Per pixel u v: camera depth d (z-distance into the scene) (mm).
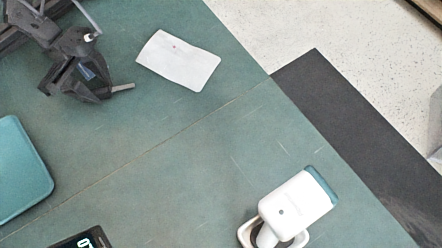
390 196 1640
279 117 805
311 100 1851
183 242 699
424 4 1966
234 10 2111
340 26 2048
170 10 938
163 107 821
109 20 928
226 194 736
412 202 1627
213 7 2124
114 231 710
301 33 2033
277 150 773
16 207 729
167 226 712
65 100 834
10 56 888
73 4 940
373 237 696
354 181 742
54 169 765
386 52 1969
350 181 742
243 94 831
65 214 726
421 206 1619
